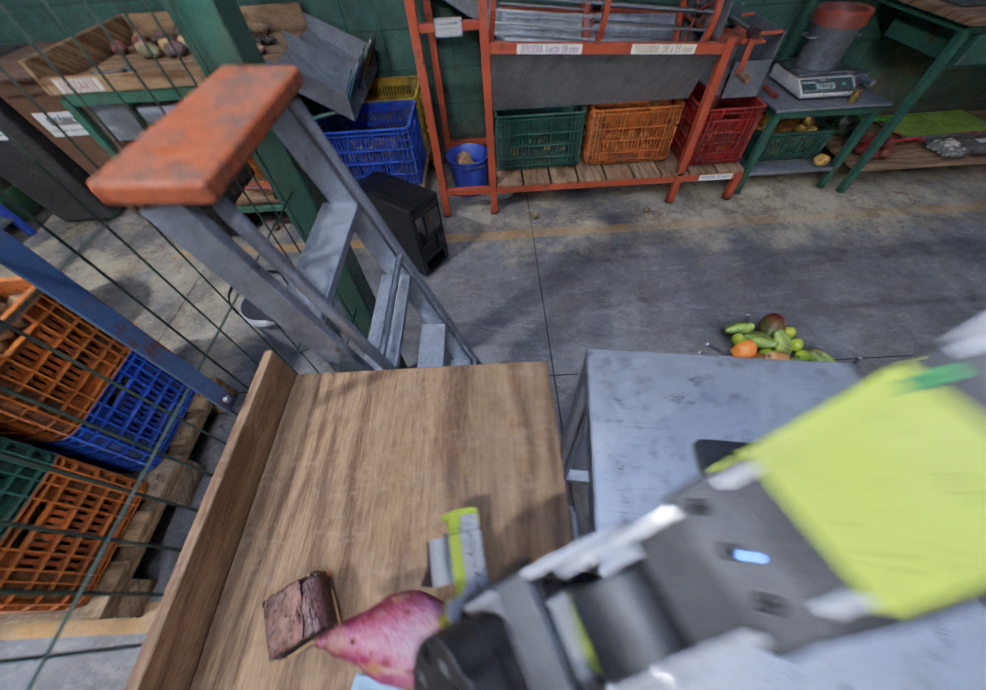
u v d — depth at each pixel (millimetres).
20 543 979
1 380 902
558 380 1585
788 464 163
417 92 2087
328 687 412
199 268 2135
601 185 2200
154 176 403
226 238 473
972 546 128
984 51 1712
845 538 146
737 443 524
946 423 139
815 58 1942
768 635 151
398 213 1718
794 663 395
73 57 1724
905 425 145
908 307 1737
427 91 1758
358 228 866
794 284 1856
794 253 1991
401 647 308
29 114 1892
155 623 389
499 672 180
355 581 471
